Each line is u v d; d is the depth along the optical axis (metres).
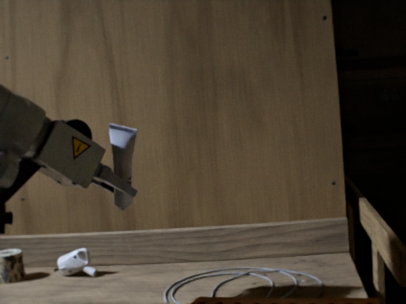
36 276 0.957
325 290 0.778
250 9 0.951
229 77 0.967
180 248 0.988
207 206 0.994
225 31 0.959
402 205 3.385
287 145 0.970
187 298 0.796
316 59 0.950
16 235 1.036
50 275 0.960
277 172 0.976
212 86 0.971
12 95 0.638
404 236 3.404
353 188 1.086
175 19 0.965
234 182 0.985
